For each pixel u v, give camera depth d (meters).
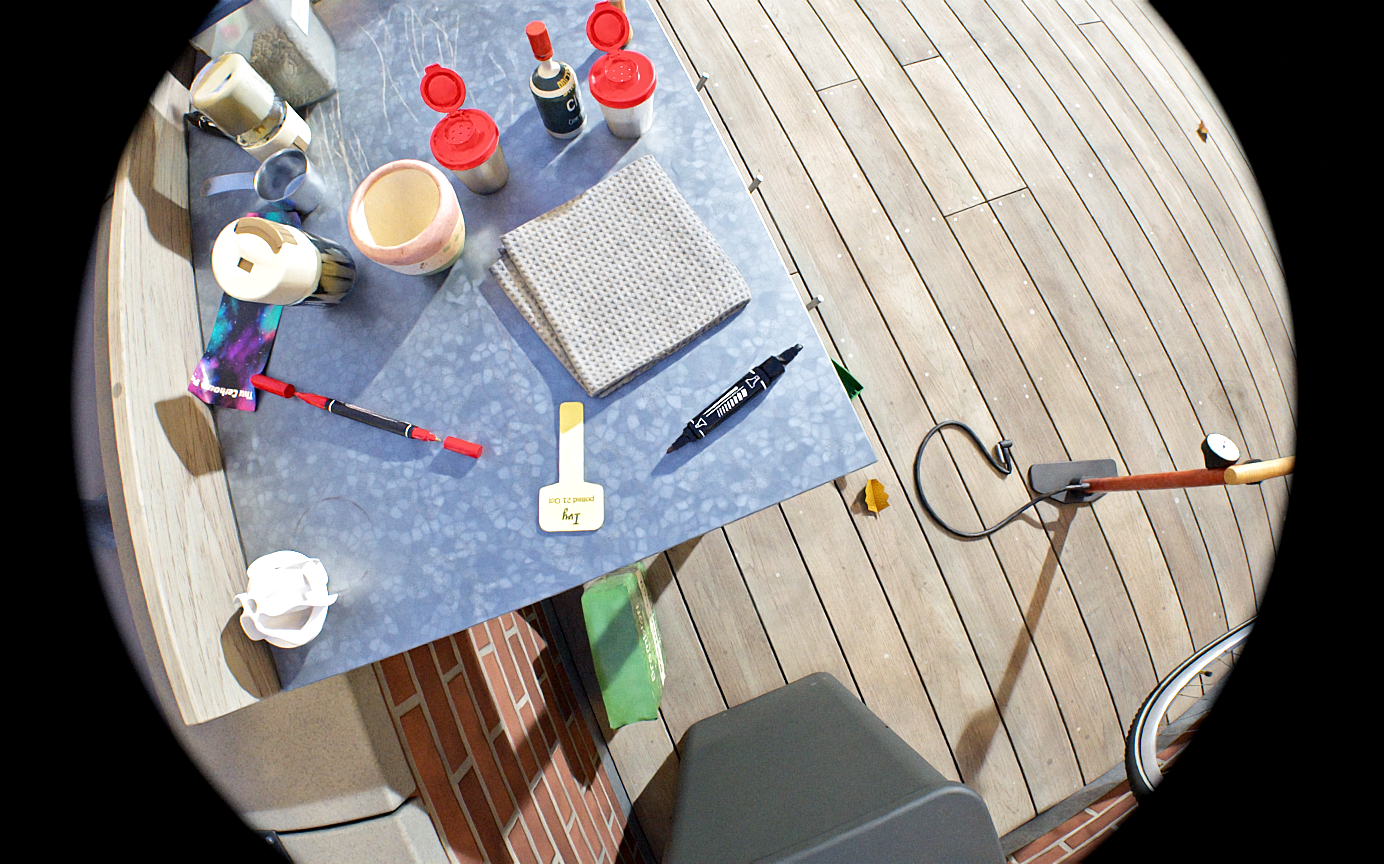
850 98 1.466
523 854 0.644
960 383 1.301
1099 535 1.221
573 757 0.957
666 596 1.218
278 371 0.420
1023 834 1.058
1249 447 1.251
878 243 1.377
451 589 0.385
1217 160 1.429
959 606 1.199
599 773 1.044
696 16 1.534
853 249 1.375
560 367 0.416
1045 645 1.175
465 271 0.433
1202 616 1.169
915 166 1.422
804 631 1.197
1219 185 1.410
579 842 0.813
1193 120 1.459
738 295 0.413
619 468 0.400
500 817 0.639
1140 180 1.410
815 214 1.396
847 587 1.214
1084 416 1.279
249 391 0.416
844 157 1.428
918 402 1.294
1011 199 1.398
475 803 0.604
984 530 1.243
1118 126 1.448
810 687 1.093
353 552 0.391
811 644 1.191
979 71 1.485
